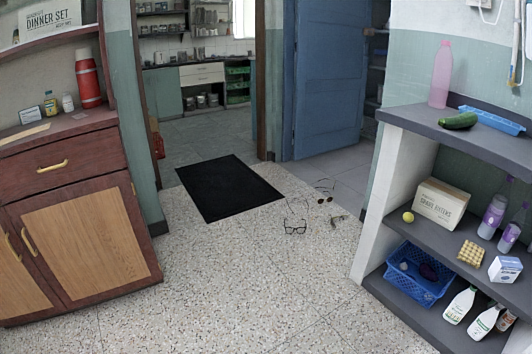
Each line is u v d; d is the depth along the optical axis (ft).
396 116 2.455
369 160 7.926
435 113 2.661
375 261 3.726
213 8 12.270
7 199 1.992
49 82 2.773
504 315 2.386
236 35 12.703
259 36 6.158
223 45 13.513
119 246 3.024
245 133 10.079
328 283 3.905
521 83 2.053
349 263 4.263
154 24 11.080
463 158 3.121
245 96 13.864
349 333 3.102
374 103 8.423
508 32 2.019
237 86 13.384
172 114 11.855
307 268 4.203
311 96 7.144
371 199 3.216
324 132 8.023
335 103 7.768
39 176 2.164
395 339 2.930
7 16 1.940
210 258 4.401
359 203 5.861
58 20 2.098
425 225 2.952
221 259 4.387
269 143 7.637
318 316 3.380
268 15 5.899
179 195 6.186
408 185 3.237
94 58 3.023
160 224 4.789
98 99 2.996
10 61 2.273
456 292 3.253
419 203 3.130
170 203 5.879
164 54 10.751
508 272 1.911
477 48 2.480
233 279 4.001
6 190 1.959
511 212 2.592
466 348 2.401
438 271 3.683
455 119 2.053
